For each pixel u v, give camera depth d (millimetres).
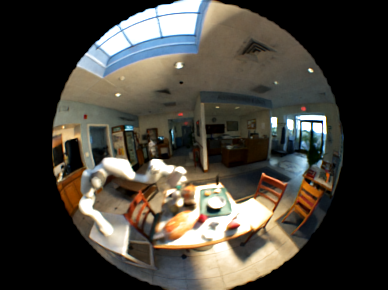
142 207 751
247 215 769
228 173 2792
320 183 366
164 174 637
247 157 3239
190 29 680
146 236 523
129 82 1322
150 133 4551
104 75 742
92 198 285
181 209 725
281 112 3479
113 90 1339
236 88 2207
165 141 4872
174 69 1305
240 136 5553
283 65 715
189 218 543
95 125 1639
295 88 1249
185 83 1918
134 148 3274
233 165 3231
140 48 761
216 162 3893
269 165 2867
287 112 3077
